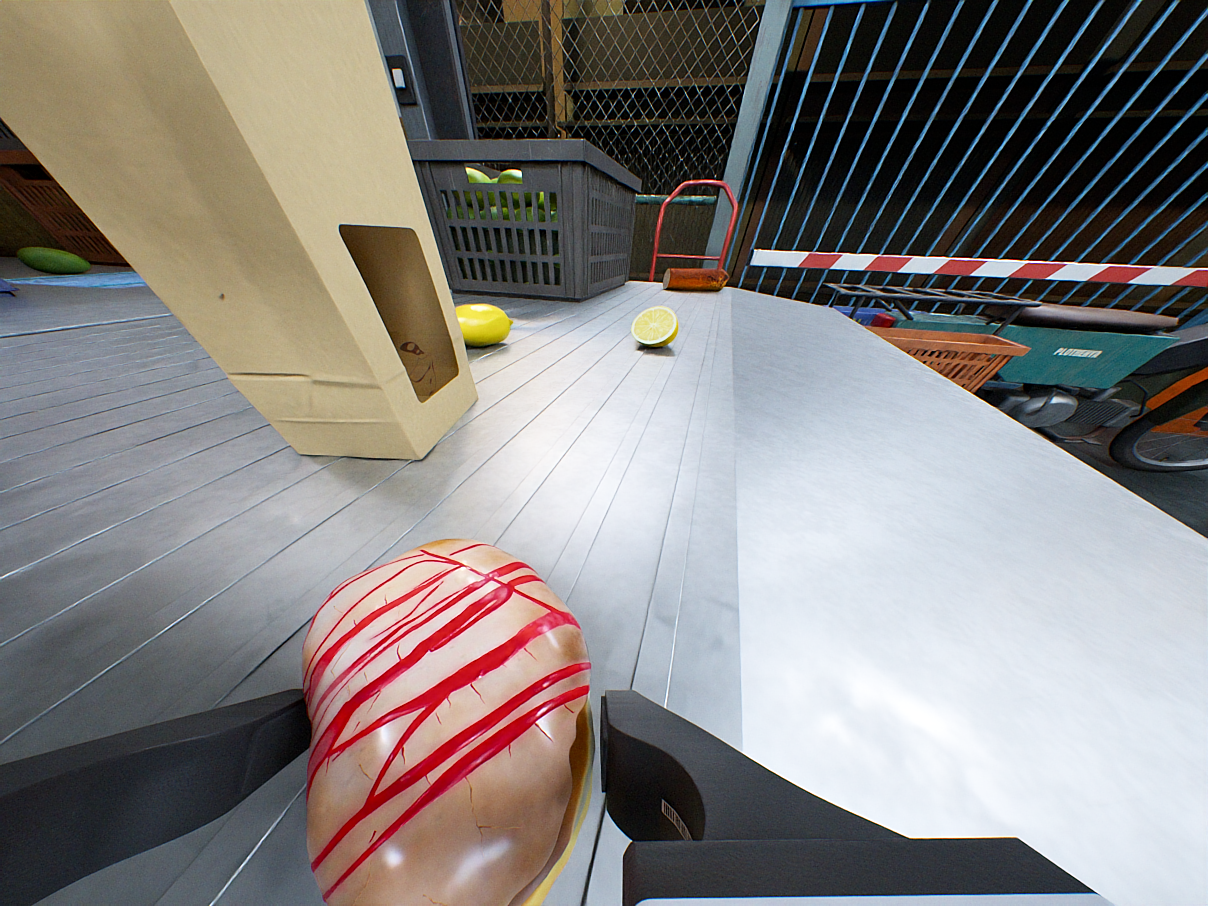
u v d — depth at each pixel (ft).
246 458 0.711
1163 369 4.083
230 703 0.350
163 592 0.452
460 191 2.184
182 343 1.371
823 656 0.425
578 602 0.461
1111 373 4.091
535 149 1.922
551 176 2.024
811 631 0.451
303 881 0.257
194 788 0.217
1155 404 6.445
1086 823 0.330
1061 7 4.324
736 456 0.793
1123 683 0.464
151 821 0.204
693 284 3.313
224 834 0.273
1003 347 3.434
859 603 0.502
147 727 0.232
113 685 0.360
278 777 0.302
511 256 2.415
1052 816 0.330
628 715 0.261
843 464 0.847
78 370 1.086
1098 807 0.342
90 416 0.845
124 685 0.360
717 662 0.401
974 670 0.444
